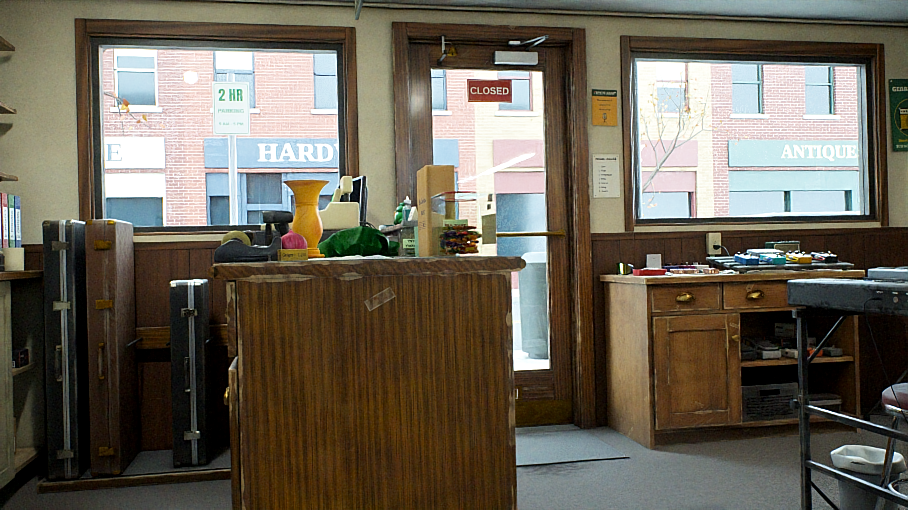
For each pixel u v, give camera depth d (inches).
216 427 149.90
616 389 159.52
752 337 159.18
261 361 64.20
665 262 167.85
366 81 155.87
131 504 119.73
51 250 127.35
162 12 148.56
